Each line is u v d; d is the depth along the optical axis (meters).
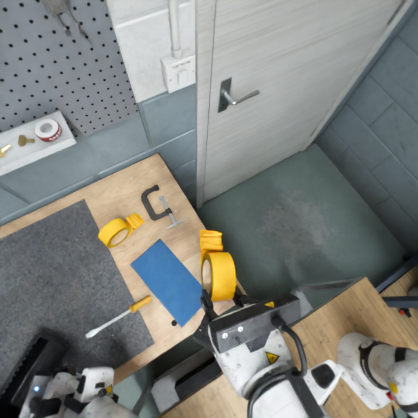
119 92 0.637
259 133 1.353
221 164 1.427
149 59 0.632
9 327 0.737
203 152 1.163
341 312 0.899
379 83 1.429
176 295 0.796
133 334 0.752
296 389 0.289
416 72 1.251
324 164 2.033
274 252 1.766
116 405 0.479
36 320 0.748
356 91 1.570
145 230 0.862
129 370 0.723
